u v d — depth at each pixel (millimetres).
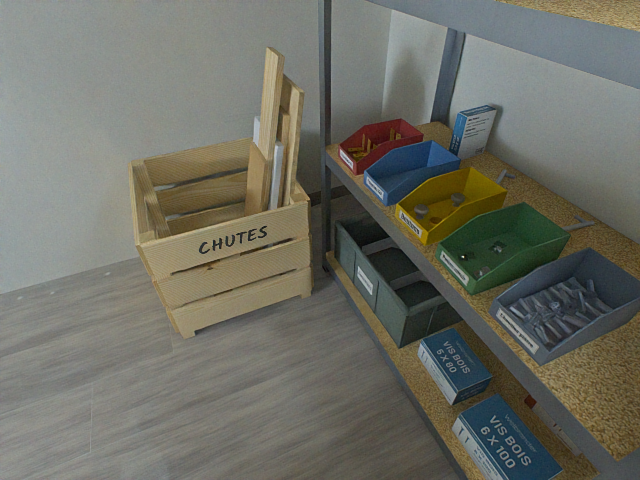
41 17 895
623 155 710
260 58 1152
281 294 1166
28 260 1246
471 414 800
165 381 1030
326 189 1136
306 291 1207
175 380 1032
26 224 1173
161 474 860
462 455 817
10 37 895
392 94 1354
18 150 1042
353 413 957
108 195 1221
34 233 1200
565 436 820
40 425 946
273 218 966
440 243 674
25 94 973
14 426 946
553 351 505
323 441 908
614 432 461
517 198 834
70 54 960
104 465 875
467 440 805
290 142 990
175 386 1018
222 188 1342
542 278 598
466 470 795
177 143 1208
